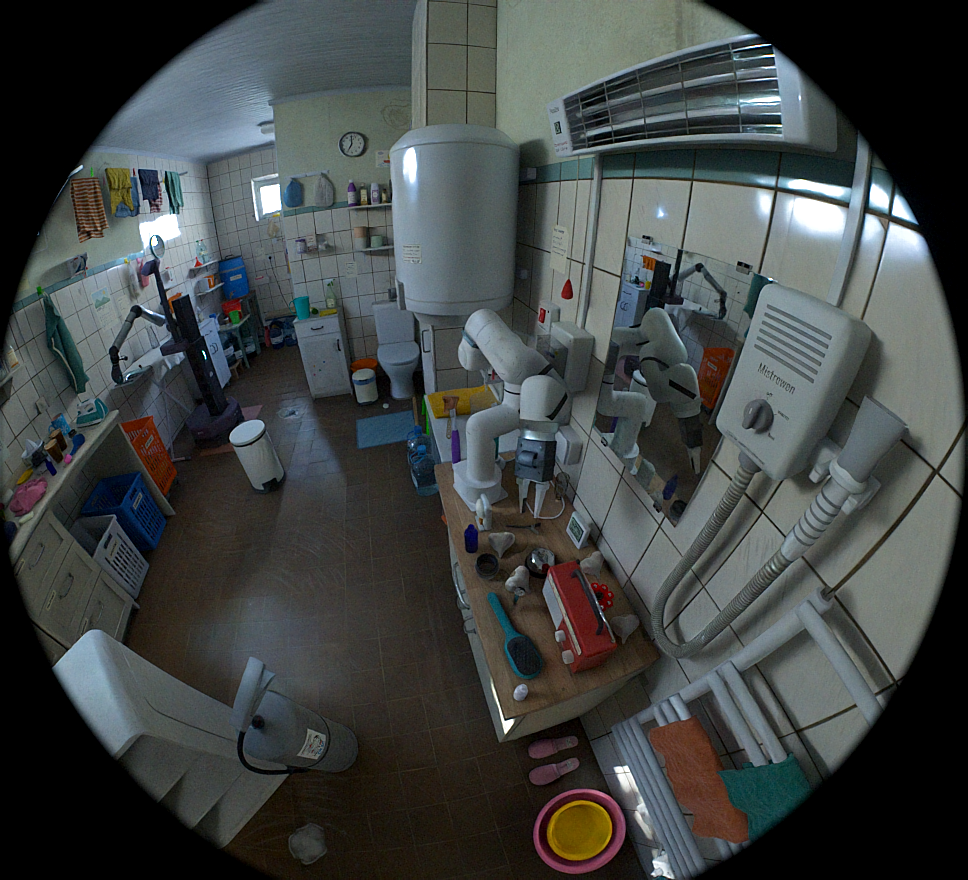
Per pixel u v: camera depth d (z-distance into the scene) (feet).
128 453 5.005
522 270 3.521
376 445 8.419
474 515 3.267
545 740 3.394
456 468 3.431
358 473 7.612
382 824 2.512
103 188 4.238
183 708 2.022
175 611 4.401
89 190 3.475
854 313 0.756
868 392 0.760
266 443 6.692
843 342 0.680
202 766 2.044
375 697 3.905
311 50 3.658
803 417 0.866
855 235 0.638
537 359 2.289
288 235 8.000
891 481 0.688
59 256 3.434
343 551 5.911
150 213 6.106
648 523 2.230
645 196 1.653
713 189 1.201
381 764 3.159
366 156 7.353
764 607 1.270
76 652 1.372
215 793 1.847
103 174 4.057
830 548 0.943
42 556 2.320
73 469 3.248
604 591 2.552
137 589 4.457
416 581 5.505
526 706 1.885
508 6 2.153
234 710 1.817
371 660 4.349
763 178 0.931
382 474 7.607
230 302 11.895
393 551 5.979
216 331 10.102
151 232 6.784
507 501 3.416
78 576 2.957
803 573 1.069
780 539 1.204
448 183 2.556
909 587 0.571
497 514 3.279
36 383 3.279
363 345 10.653
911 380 0.584
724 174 1.108
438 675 4.237
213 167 9.441
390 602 5.160
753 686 1.263
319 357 9.414
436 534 6.325
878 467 0.741
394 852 2.226
